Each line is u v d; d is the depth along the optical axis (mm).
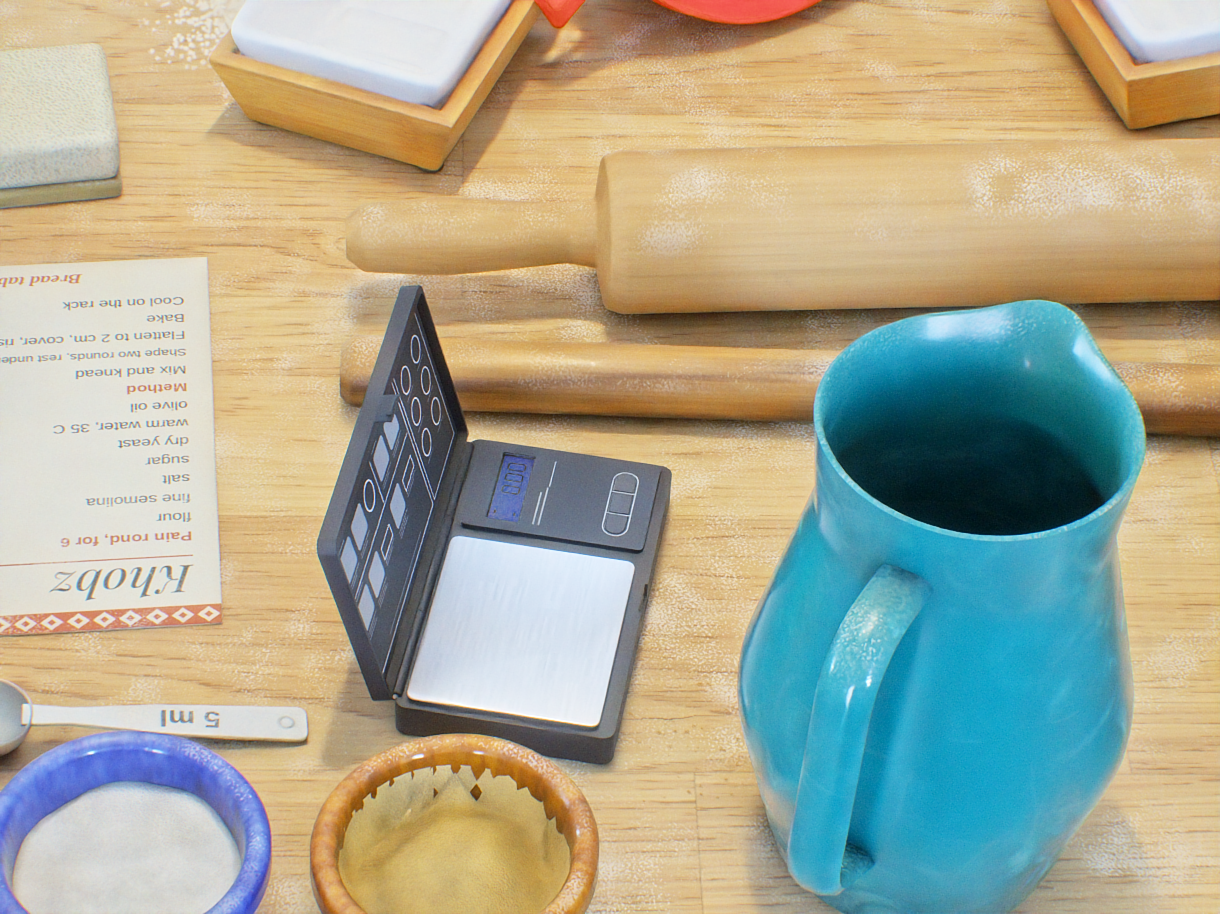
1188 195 1117
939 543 832
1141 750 1004
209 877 930
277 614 1030
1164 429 1096
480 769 952
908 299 1126
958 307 1151
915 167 1115
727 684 1016
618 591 1021
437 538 1034
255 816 926
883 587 840
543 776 941
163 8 1259
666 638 1030
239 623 1027
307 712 1001
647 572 1031
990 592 845
